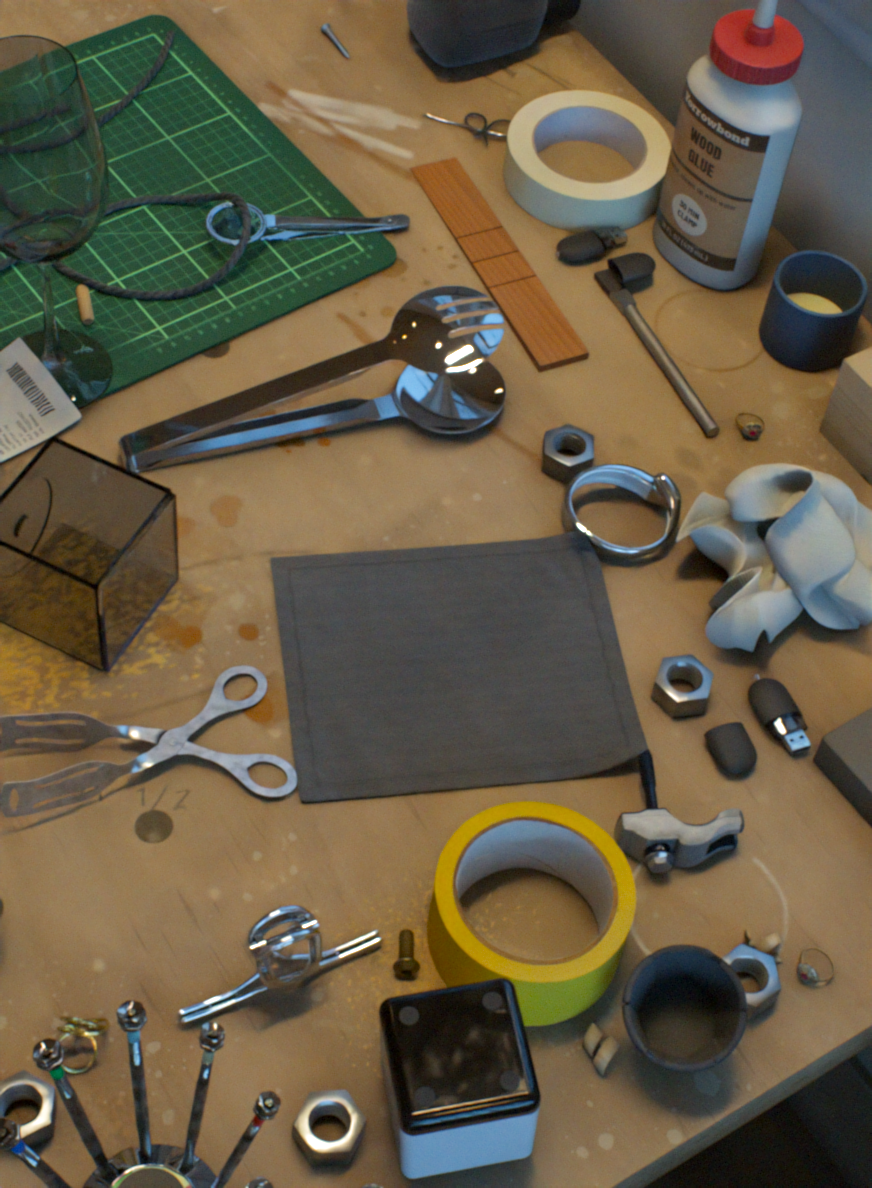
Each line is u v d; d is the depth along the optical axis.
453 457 1.203
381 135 1.377
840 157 1.304
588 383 1.250
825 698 1.118
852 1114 1.786
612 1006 0.992
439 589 1.139
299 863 1.026
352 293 1.281
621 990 0.997
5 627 1.099
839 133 1.296
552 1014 0.973
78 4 1.436
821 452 1.231
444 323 1.169
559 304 1.291
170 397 1.213
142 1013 0.829
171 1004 0.973
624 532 1.179
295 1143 0.935
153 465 1.176
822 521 1.114
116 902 1.004
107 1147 0.927
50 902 1.000
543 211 1.330
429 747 1.073
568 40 1.459
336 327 1.261
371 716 1.082
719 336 1.285
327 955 0.989
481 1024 0.902
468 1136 0.895
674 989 0.987
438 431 1.203
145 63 1.396
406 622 1.122
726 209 1.255
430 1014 0.905
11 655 1.088
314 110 1.385
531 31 1.419
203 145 1.349
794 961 1.016
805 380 1.268
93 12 1.432
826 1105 1.823
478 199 1.342
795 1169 1.851
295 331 1.256
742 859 1.050
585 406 1.238
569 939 1.012
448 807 1.054
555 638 1.124
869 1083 1.733
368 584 1.136
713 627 1.112
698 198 1.264
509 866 1.031
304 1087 0.952
